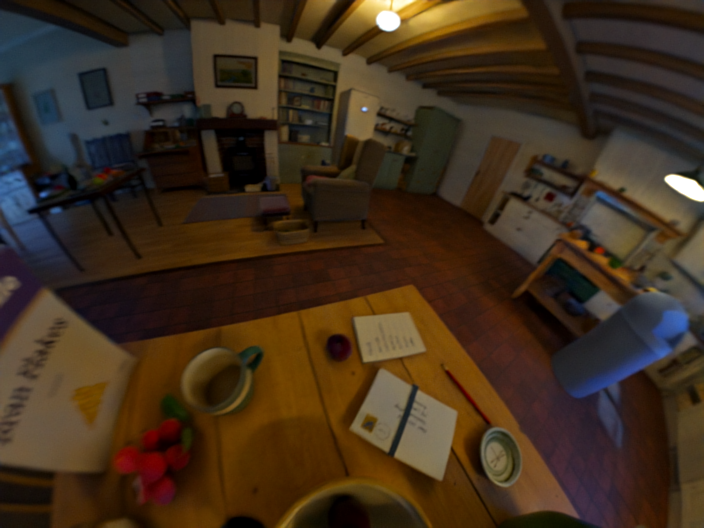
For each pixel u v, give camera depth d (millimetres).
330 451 209
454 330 1337
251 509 135
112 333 739
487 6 738
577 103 1180
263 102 2263
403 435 223
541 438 732
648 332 514
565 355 1078
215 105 1994
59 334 96
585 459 577
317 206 1812
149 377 210
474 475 193
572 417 815
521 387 1008
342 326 377
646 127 750
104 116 1371
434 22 1189
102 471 87
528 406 900
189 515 105
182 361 249
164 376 221
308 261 1659
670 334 423
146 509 88
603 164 1507
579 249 1131
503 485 164
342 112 2875
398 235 2415
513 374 1086
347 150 2115
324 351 328
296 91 2426
